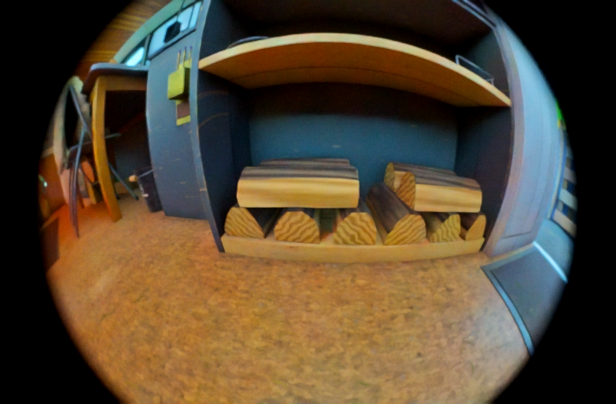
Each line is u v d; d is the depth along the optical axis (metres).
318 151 0.412
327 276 0.266
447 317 0.149
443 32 0.150
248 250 0.305
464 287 0.185
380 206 0.331
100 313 0.083
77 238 0.222
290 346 0.153
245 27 0.240
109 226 0.368
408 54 0.138
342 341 0.157
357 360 0.130
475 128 0.245
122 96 0.405
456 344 0.103
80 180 0.845
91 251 0.207
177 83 0.243
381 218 0.305
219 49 0.195
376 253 0.277
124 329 0.095
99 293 0.117
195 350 0.124
